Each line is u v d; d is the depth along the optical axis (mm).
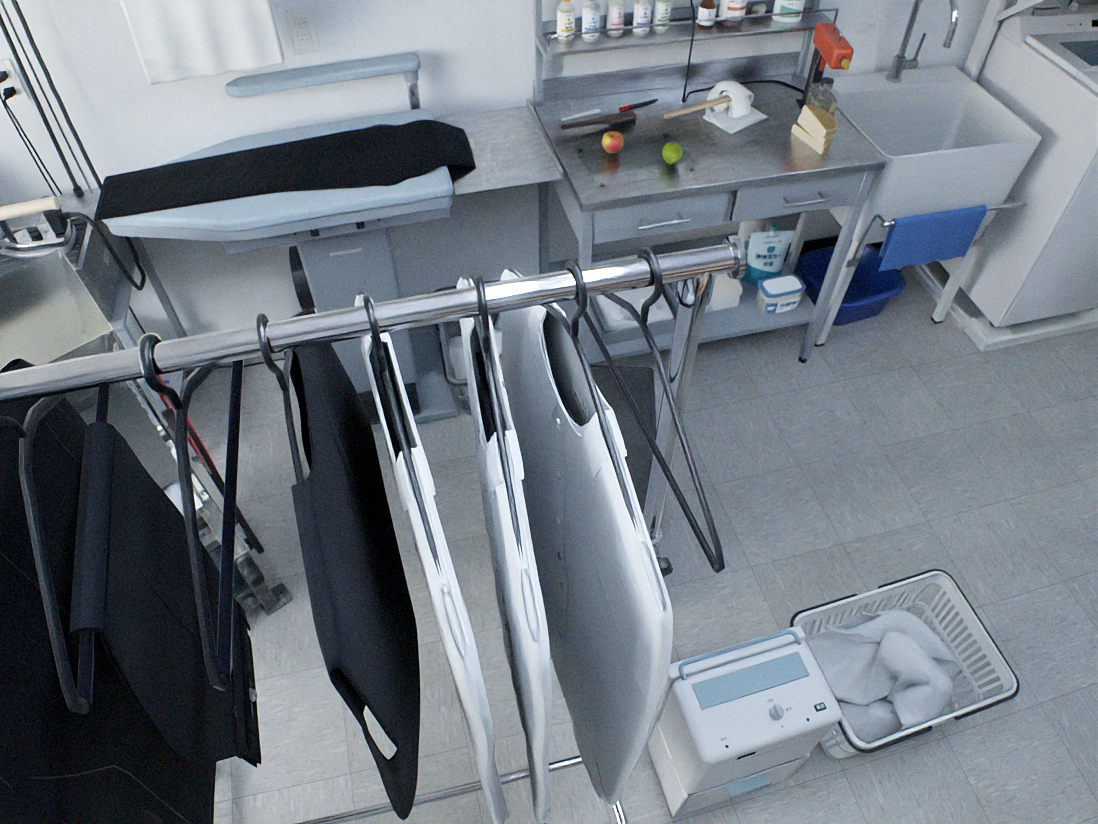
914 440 2633
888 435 2648
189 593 952
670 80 2437
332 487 760
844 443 2627
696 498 2490
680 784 1716
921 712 1868
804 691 1568
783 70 2504
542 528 1132
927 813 1866
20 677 734
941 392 2773
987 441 2627
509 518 659
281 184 1983
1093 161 2298
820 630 2022
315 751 1984
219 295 2664
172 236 1962
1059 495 2478
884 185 2336
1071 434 2643
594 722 1116
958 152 2293
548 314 837
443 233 2709
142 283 2291
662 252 2931
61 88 2001
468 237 2749
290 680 2107
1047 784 1897
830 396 2764
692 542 2386
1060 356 2889
